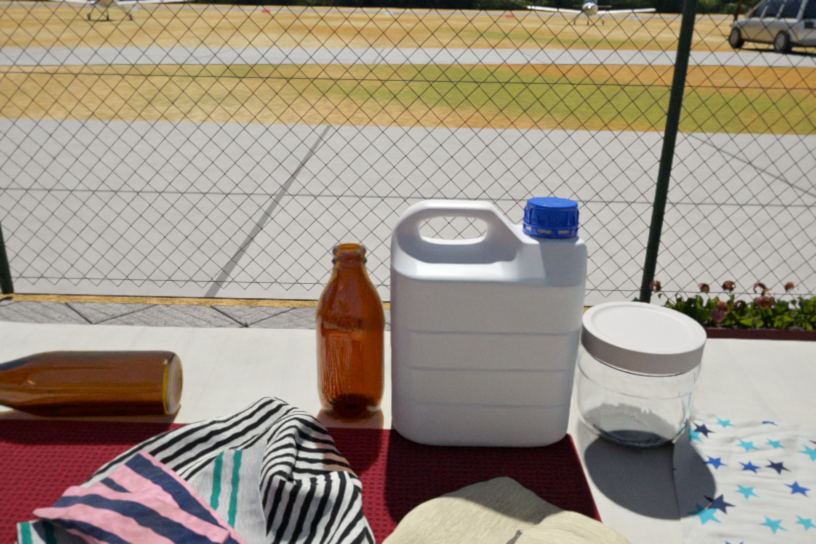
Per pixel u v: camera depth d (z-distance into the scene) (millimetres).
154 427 621
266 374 712
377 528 508
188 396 674
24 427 617
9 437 603
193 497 510
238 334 782
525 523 506
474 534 487
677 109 2468
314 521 489
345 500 497
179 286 2735
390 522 514
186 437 570
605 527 486
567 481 562
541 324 555
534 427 583
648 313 628
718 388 704
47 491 539
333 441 582
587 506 534
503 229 565
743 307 2272
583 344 601
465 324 555
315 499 491
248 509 502
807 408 675
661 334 589
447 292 546
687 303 2334
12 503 525
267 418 597
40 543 484
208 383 696
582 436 624
